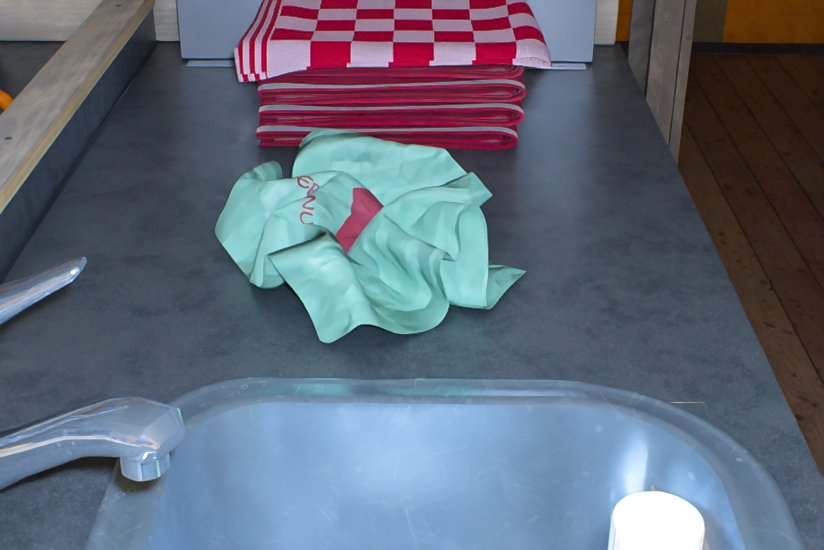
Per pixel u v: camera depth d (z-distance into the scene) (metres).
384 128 1.199
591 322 0.891
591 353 0.852
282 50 1.139
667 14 3.130
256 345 0.860
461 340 0.867
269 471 0.814
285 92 1.159
